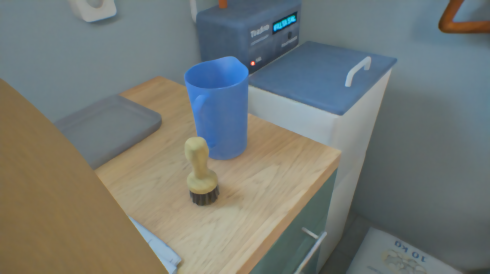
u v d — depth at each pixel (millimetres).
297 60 877
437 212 1225
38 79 678
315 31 1160
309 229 631
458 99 973
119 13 754
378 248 1165
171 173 567
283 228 491
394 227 1408
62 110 740
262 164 570
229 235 453
